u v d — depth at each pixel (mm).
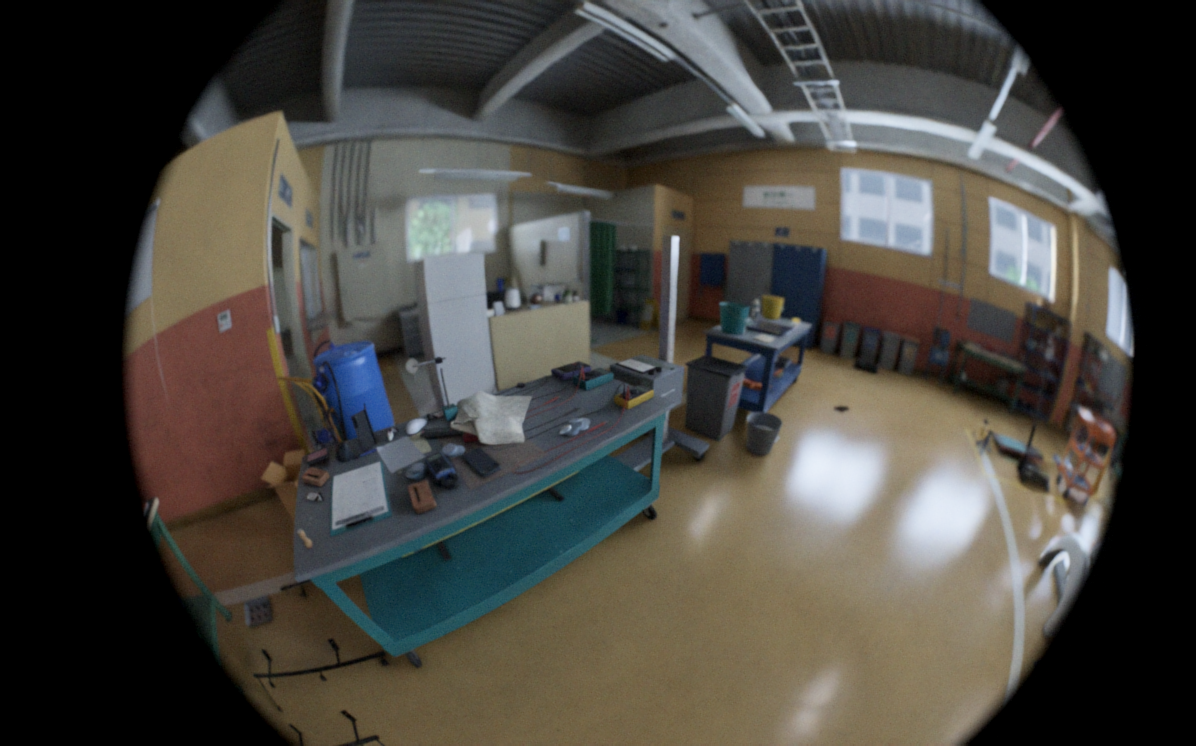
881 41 1364
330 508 603
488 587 939
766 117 3447
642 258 5912
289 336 1924
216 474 673
